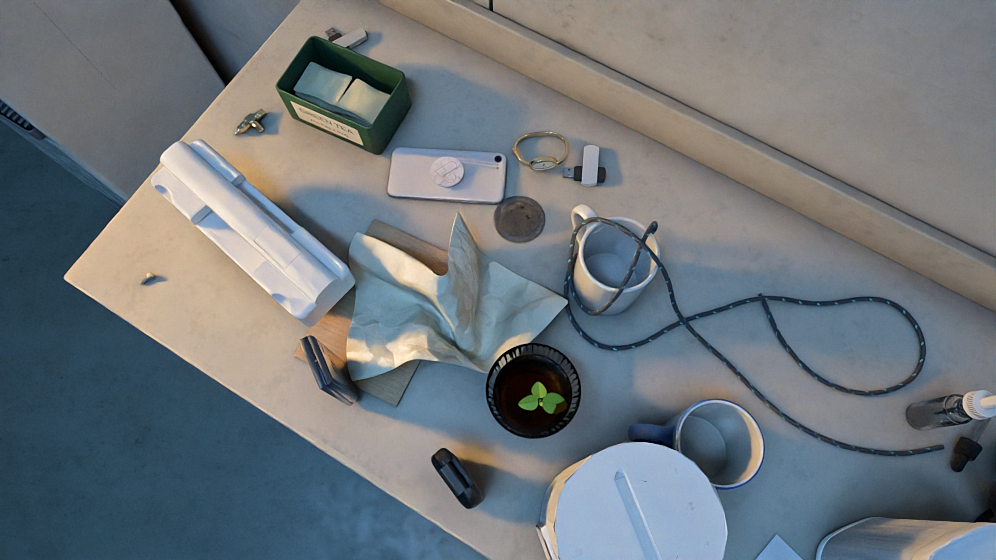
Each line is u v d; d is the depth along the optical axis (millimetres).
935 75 520
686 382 684
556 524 468
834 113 612
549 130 784
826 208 712
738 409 581
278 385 683
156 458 1507
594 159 760
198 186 656
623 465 481
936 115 552
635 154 773
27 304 1631
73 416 1539
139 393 1557
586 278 631
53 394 1556
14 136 1792
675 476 478
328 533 1454
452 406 676
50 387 1562
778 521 638
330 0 849
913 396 678
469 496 545
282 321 706
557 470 655
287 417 672
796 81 604
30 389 1560
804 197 717
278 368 689
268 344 698
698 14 600
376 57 819
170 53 1218
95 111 1134
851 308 710
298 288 631
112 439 1521
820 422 670
